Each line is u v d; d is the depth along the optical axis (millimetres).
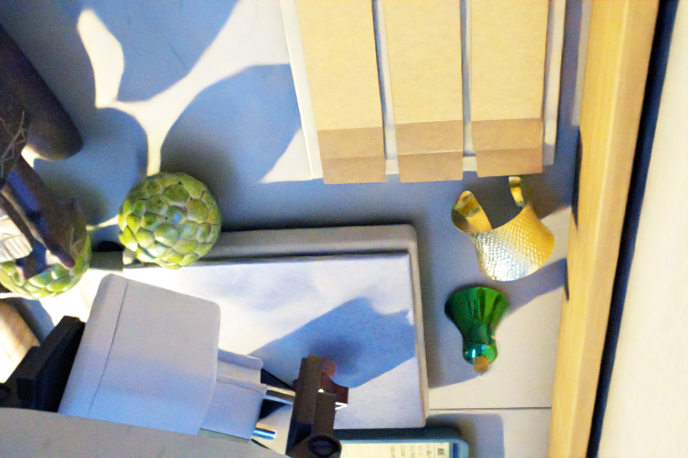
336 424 788
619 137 484
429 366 791
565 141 597
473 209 638
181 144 619
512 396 817
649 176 506
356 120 581
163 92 587
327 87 563
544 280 699
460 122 576
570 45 542
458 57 541
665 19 456
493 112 570
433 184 632
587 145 555
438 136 581
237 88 581
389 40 535
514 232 595
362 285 649
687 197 429
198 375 250
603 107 495
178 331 263
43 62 575
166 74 576
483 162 597
